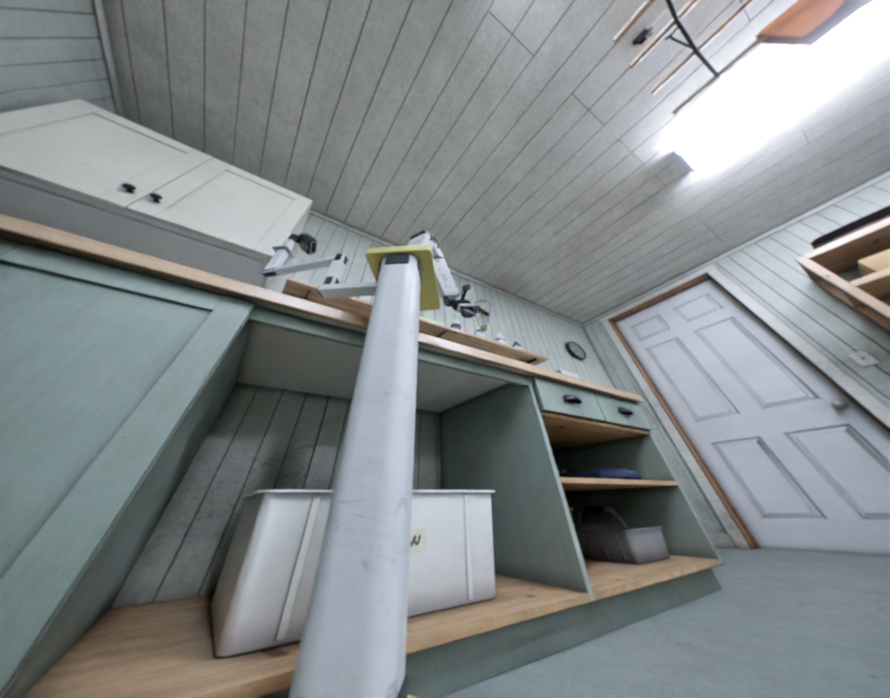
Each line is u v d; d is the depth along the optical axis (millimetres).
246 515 667
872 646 600
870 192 1948
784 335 2006
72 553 345
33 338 450
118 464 409
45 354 446
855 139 1737
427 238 1084
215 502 877
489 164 1812
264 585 482
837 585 1015
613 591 719
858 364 1715
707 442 2206
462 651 530
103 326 507
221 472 927
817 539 1657
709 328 2488
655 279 2794
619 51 1372
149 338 531
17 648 294
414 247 702
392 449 371
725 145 1685
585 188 1965
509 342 2355
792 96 1487
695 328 2568
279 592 486
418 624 527
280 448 1053
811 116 1626
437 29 1294
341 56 1363
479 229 2236
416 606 573
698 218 2198
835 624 707
